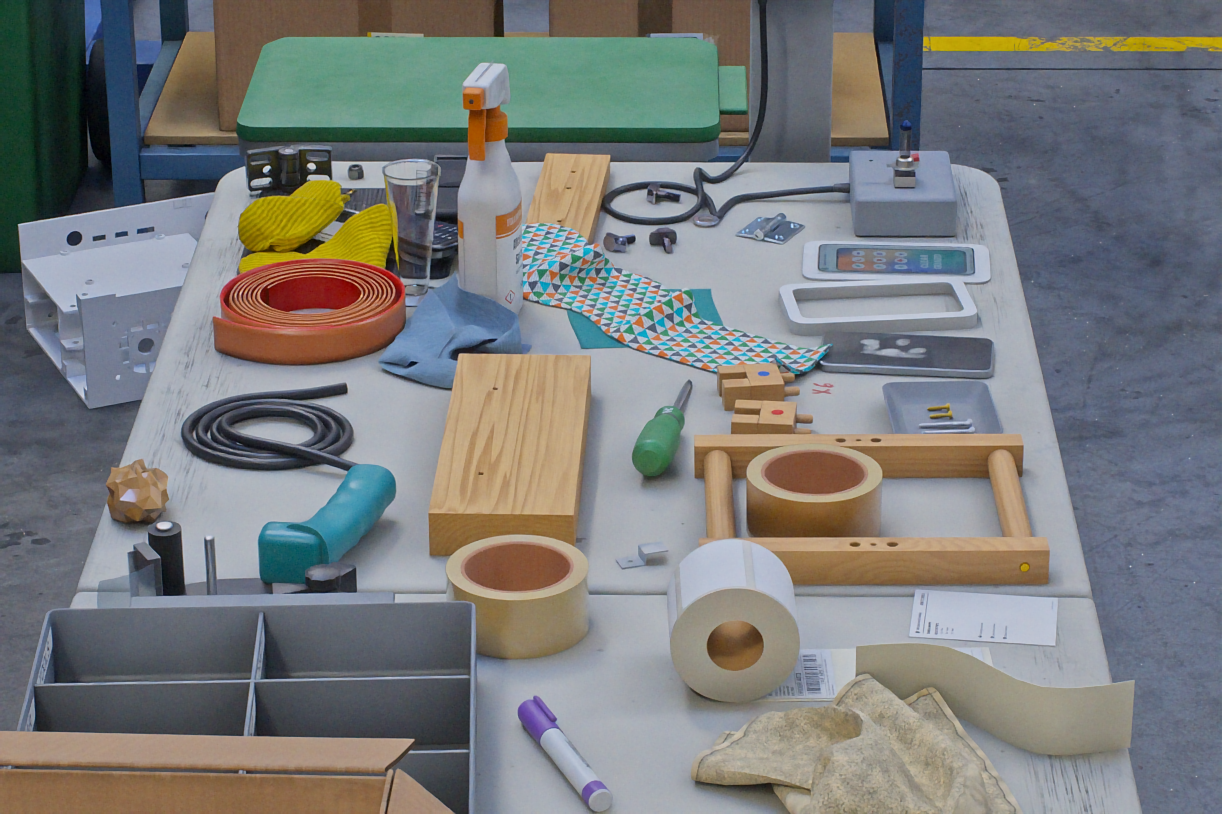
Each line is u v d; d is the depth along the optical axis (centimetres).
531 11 621.1
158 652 243.1
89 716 233.5
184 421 282.5
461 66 370.3
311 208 318.1
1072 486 441.2
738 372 287.4
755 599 237.7
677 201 329.4
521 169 337.6
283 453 276.6
